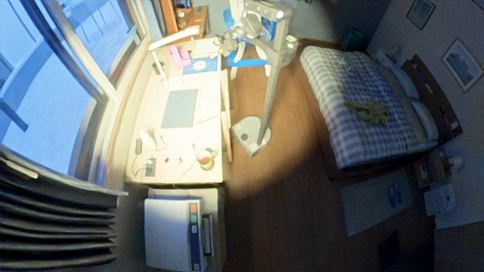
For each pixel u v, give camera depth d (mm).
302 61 1790
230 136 1822
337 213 1434
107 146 781
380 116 1144
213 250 818
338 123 1295
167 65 1327
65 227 331
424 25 954
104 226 593
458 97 757
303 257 1276
